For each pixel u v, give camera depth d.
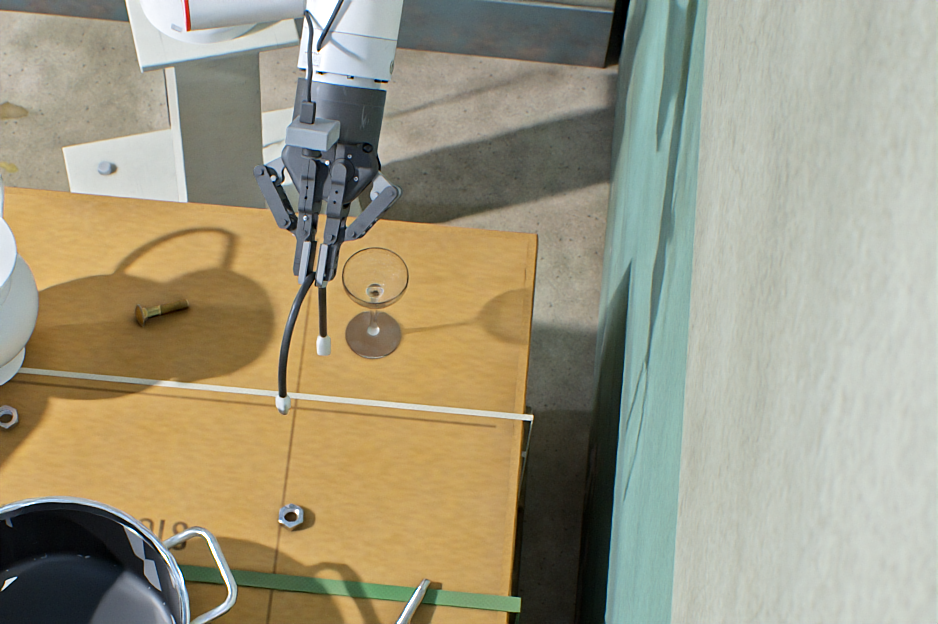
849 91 1.114
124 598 2.228
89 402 2.327
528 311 2.377
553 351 2.975
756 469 1.301
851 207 1.071
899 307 0.925
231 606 2.118
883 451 0.925
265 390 2.333
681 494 1.699
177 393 2.332
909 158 0.938
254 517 2.271
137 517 2.270
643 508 2.008
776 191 1.347
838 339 1.067
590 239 3.051
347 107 1.879
